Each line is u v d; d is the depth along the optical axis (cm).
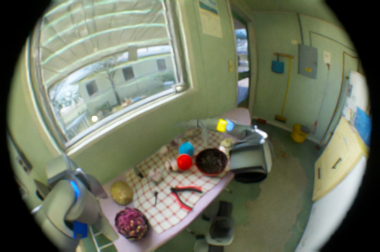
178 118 63.5
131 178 38.4
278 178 89.4
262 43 119.7
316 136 98.0
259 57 139.7
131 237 14.5
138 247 13.4
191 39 49.6
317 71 63.0
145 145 53.1
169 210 26.5
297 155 102.4
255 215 64.4
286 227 34.6
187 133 53.8
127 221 16.4
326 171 36.4
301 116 119.9
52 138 17.2
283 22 64.9
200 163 39.4
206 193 30.7
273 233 37.4
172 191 32.8
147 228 19.4
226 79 87.3
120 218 16.5
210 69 68.9
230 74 89.9
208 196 29.6
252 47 130.2
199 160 39.6
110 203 26.6
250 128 32.3
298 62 85.1
